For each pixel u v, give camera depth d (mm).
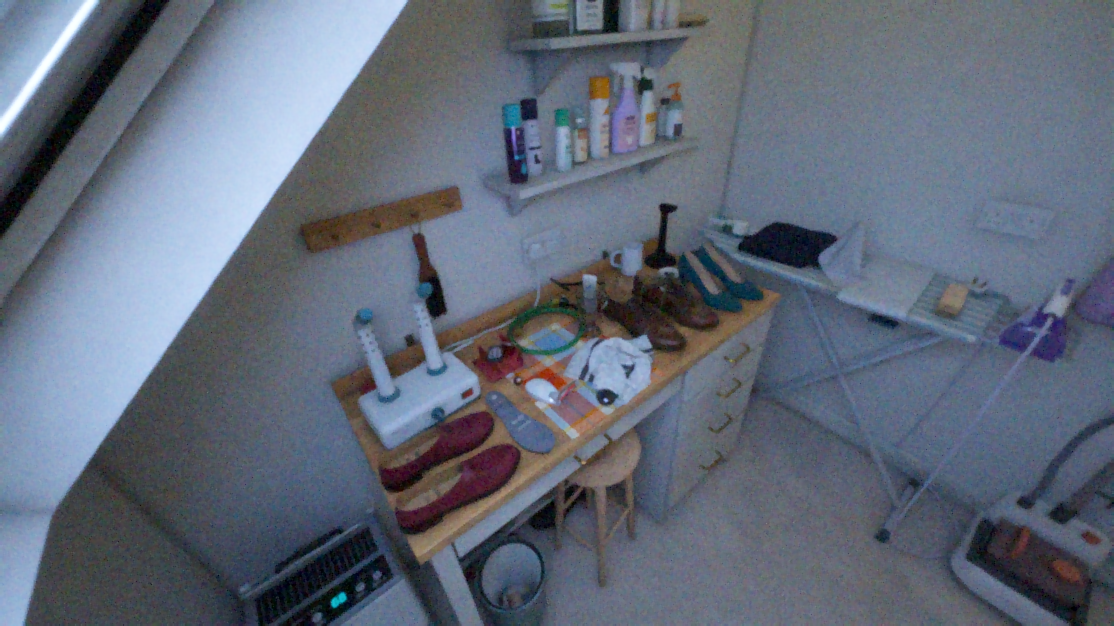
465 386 978
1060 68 1039
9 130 171
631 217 1545
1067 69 1031
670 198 1648
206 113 278
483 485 798
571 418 963
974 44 1134
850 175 1478
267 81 291
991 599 1302
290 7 283
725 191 1880
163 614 808
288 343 959
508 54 1005
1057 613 1187
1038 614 1216
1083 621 1160
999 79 1123
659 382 1045
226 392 919
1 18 164
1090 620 1280
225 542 1062
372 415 905
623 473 1150
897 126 1326
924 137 1286
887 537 1501
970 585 1338
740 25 1489
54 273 265
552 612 1383
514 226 1226
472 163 1062
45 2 172
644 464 1525
